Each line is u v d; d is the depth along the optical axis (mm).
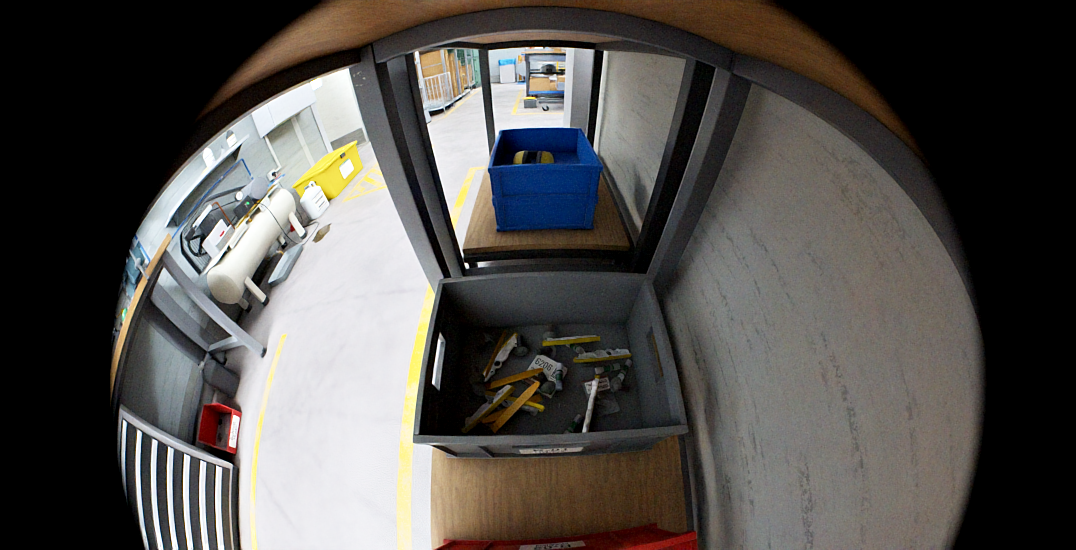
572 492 486
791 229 243
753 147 249
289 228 1323
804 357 264
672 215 474
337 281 1026
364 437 748
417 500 684
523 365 571
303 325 928
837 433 200
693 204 410
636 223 862
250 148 506
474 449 451
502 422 497
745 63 108
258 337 914
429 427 395
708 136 276
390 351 870
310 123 986
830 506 190
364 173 1595
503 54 3176
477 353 581
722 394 479
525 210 696
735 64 125
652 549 298
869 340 148
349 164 1447
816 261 213
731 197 356
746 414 402
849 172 100
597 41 496
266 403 772
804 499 242
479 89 3448
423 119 333
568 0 76
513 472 500
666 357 411
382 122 232
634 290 507
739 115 214
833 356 210
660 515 466
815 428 241
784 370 307
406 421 774
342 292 994
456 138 1755
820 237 194
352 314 940
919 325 68
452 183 1337
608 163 1064
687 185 389
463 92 2912
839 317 193
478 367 568
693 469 585
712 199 415
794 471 273
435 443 352
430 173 438
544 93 2304
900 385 103
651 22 104
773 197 256
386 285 996
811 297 237
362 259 1077
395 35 96
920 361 72
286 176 1055
